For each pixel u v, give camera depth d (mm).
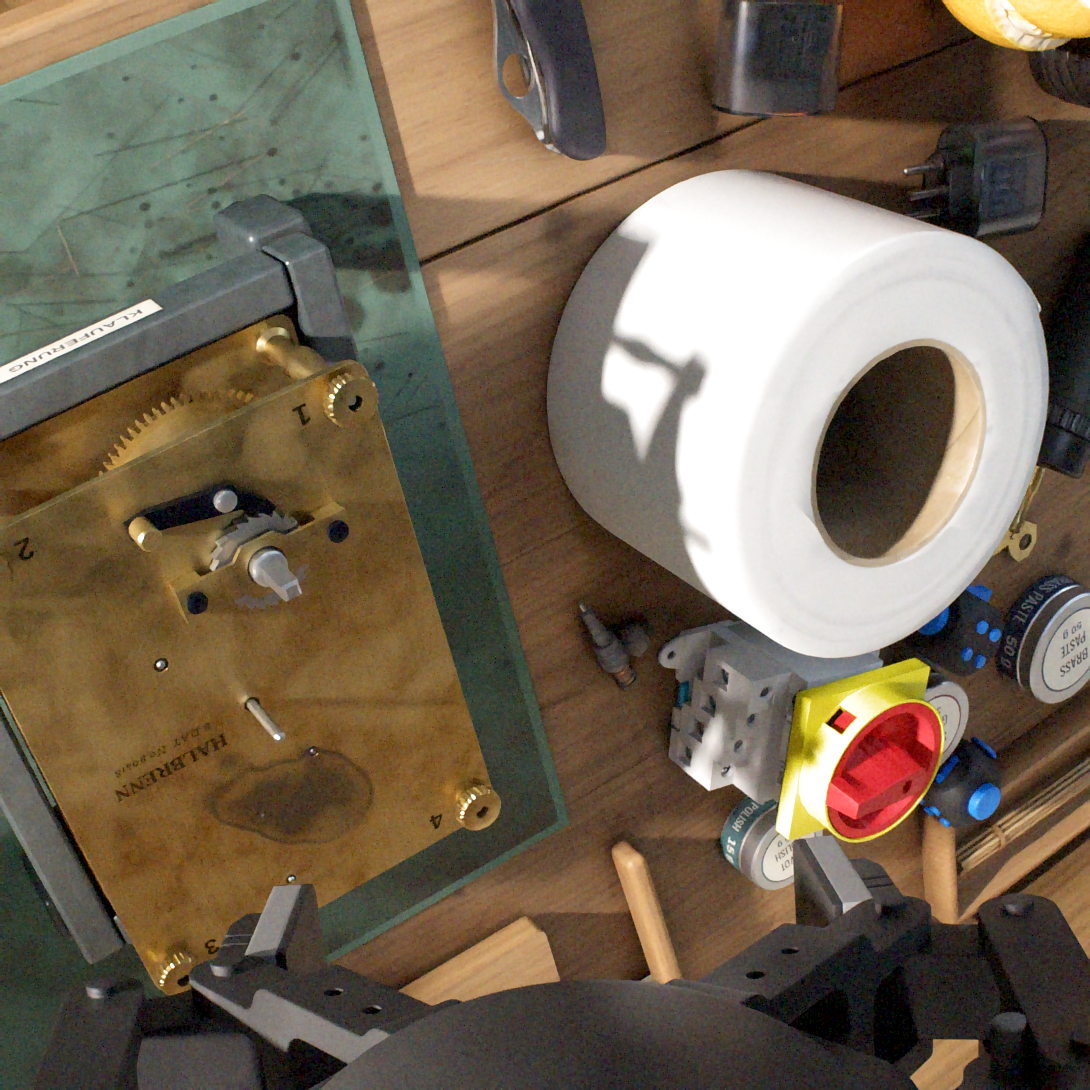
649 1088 129
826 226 508
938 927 232
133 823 424
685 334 509
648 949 709
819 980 200
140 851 428
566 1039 139
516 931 660
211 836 439
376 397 406
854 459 593
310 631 431
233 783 436
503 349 557
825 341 489
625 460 536
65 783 408
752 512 500
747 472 493
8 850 524
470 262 536
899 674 625
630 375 528
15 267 451
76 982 559
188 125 462
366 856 472
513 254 544
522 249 545
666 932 699
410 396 541
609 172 551
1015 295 530
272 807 446
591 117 519
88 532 385
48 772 404
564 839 667
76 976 558
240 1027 216
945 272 507
